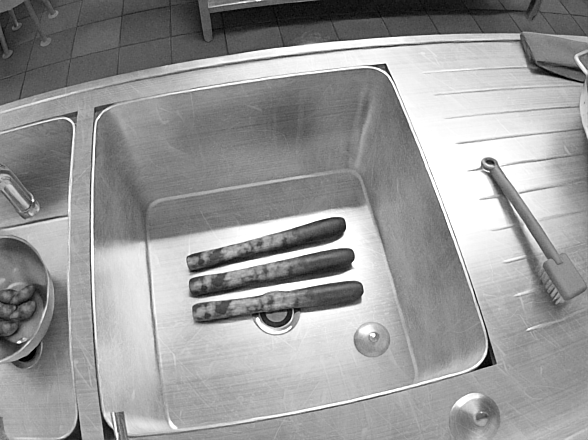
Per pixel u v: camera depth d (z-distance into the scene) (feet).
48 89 6.312
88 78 6.398
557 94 2.526
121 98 2.400
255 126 2.795
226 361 2.754
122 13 7.112
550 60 2.565
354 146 3.157
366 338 2.814
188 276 2.994
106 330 1.961
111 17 7.059
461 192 2.181
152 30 6.873
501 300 1.938
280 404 2.646
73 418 2.529
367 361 2.775
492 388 1.762
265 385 2.695
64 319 2.821
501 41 2.712
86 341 1.808
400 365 2.765
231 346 2.797
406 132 2.414
